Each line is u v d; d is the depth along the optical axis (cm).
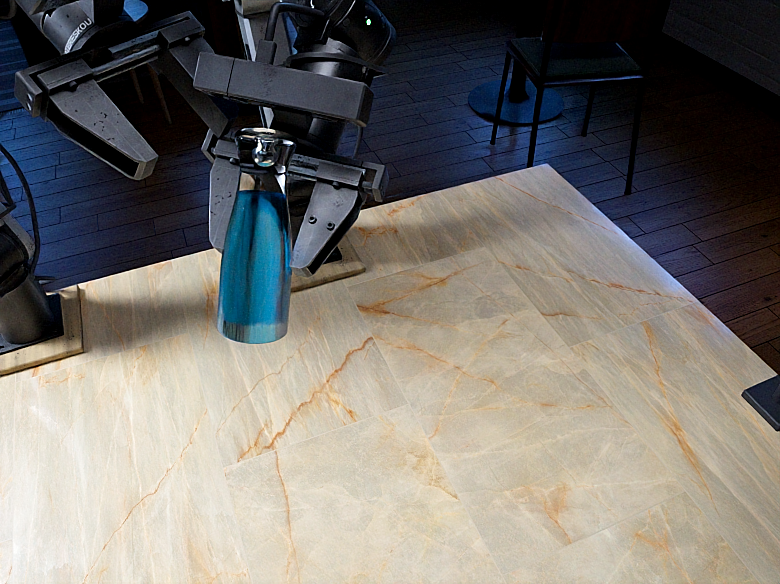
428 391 77.6
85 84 42.3
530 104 288.9
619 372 79.1
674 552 62.0
